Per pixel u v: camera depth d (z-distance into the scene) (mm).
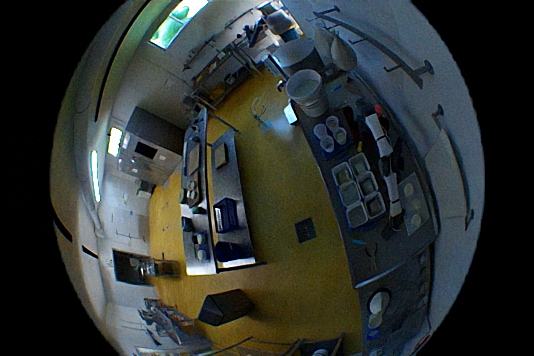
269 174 2366
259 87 3068
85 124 526
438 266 339
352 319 1144
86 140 689
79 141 504
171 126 4170
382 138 525
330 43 639
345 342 1020
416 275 532
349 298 1288
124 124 3293
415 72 207
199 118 2250
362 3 225
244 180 2628
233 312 1600
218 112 3777
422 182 579
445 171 256
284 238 1986
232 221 2121
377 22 273
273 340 1568
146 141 3242
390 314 536
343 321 1199
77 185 866
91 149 1564
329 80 1140
